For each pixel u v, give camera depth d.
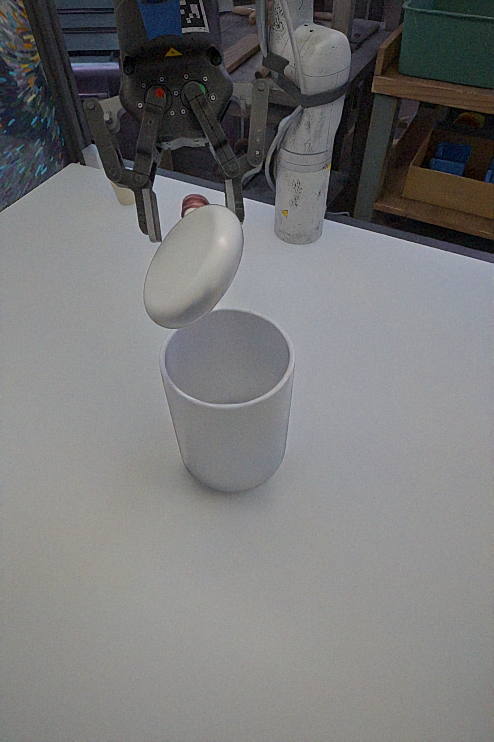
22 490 0.589
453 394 0.675
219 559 0.534
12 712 0.448
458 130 1.580
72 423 0.650
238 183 0.363
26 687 0.460
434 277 0.834
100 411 0.662
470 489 0.585
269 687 0.458
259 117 0.351
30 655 0.477
